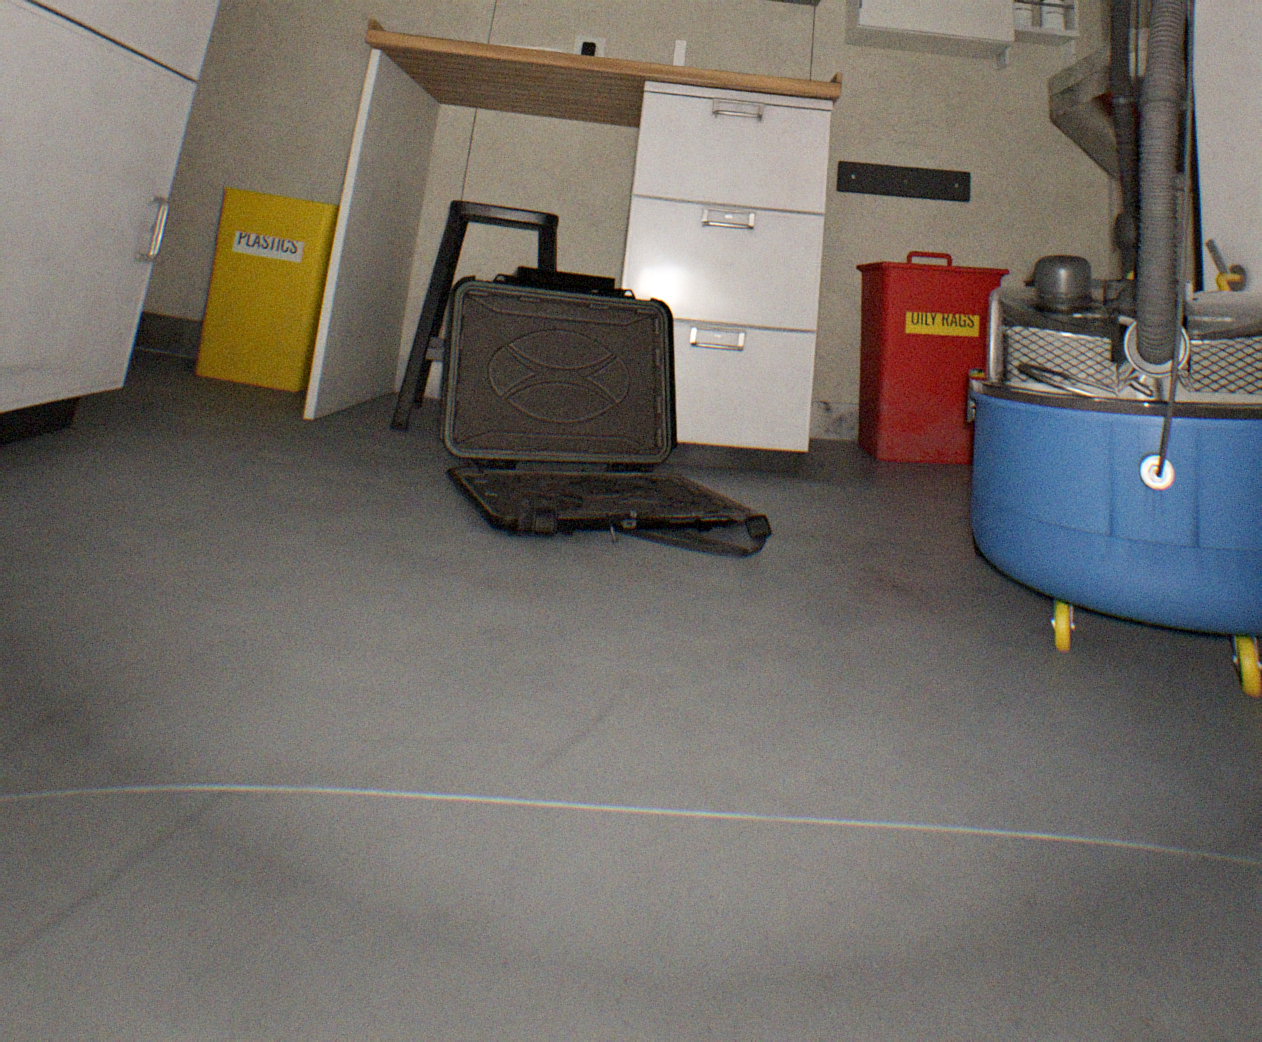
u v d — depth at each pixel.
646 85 1.738
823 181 1.703
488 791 0.474
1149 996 0.396
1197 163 1.454
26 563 0.711
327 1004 0.351
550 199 2.181
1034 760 0.560
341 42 2.267
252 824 0.434
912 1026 0.362
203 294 2.012
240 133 2.159
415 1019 0.346
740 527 1.144
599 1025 0.347
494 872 0.414
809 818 0.478
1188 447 0.689
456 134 2.214
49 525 0.795
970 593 0.909
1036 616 0.841
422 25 2.304
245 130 2.163
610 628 0.735
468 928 0.383
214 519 0.870
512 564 0.879
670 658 0.683
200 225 2.068
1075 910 0.432
